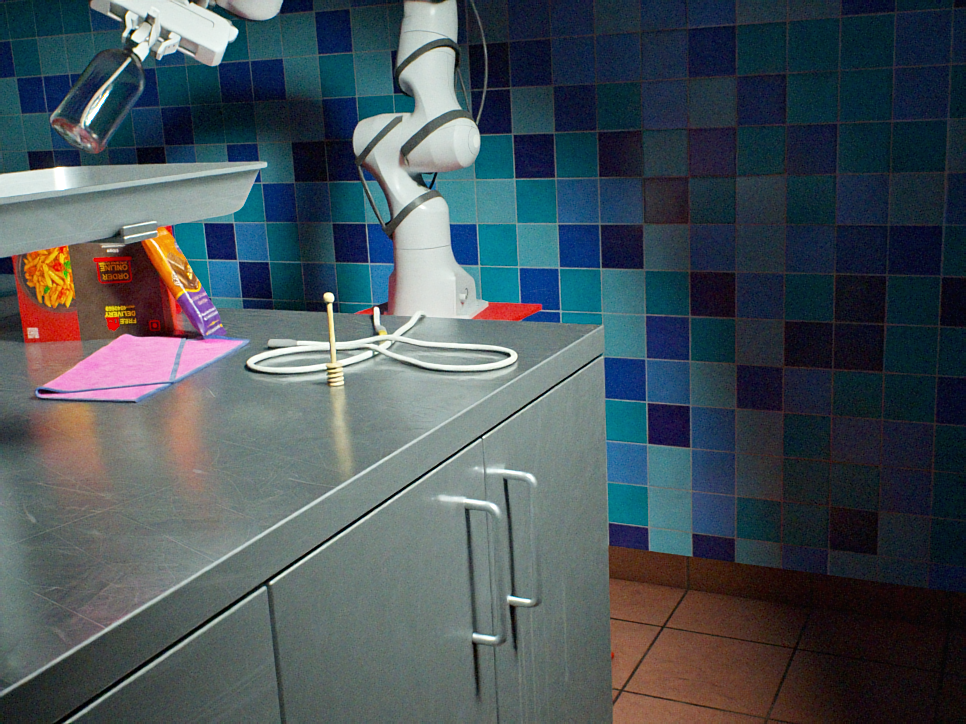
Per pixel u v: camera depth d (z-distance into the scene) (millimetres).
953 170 2290
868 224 2387
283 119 2966
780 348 2531
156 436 1157
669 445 2704
